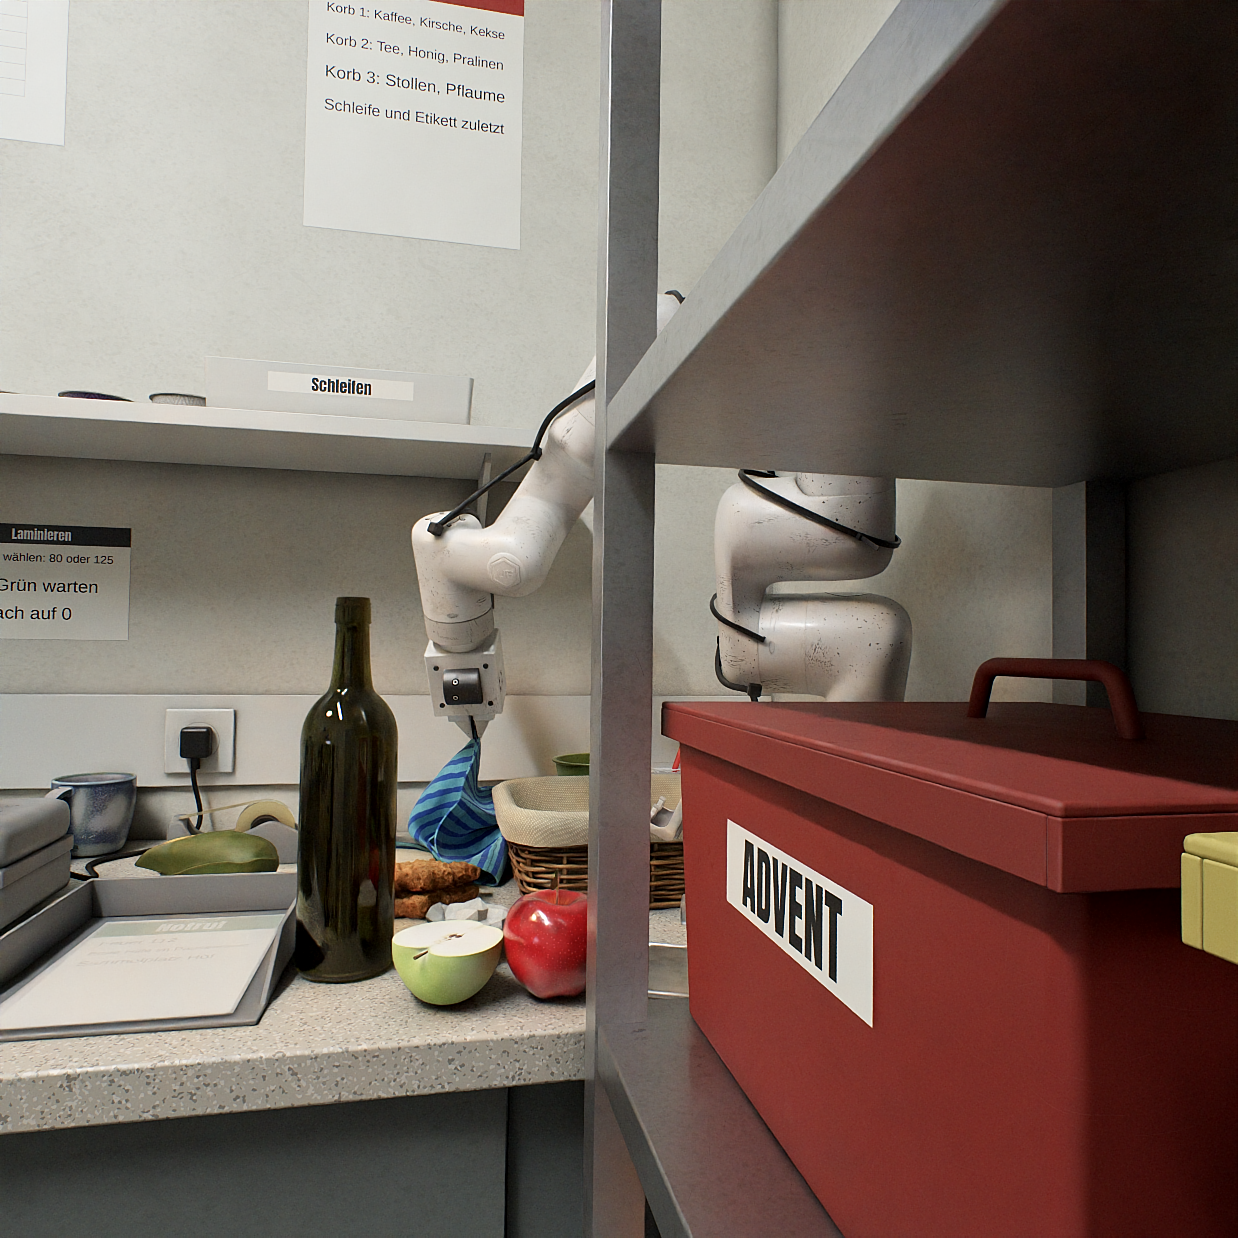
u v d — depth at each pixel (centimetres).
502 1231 59.3
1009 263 27.8
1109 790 22.6
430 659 93.4
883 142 21.3
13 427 94.4
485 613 92.1
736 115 130.7
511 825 82.3
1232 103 19.6
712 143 129.7
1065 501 64.3
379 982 65.0
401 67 120.1
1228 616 55.1
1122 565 62.9
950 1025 26.8
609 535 54.7
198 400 102.7
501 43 123.2
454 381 99.5
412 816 97.9
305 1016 58.9
